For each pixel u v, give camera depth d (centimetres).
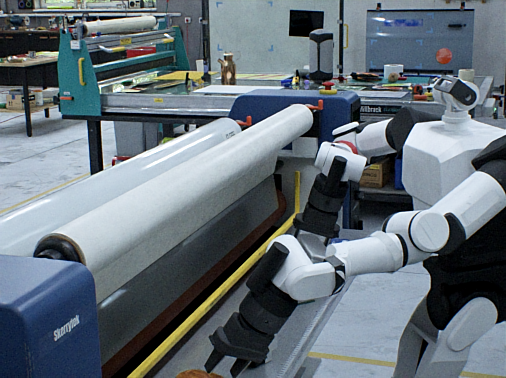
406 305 435.7
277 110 267.2
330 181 200.2
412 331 198.2
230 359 176.5
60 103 618.5
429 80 662.5
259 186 274.3
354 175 202.2
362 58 894.8
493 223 179.0
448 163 173.7
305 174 268.1
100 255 128.6
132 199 144.8
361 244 150.1
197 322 196.0
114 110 610.3
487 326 187.7
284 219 274.2
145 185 153.4
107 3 1419.8
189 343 184.7
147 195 148.7
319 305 204.9
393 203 634.6
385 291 455.8
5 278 103.9
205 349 181.5
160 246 178.5
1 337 96.6
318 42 638.1
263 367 172.5
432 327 202.5
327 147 203.3
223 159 182.1
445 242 151.1
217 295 199.4
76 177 740.5
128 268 164.4
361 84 629.8
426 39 825.8
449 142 175.5
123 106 606.2
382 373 360.9
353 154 203.6
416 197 188.1
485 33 847.7
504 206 160.0
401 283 467.3
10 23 1475.2
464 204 155.6
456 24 810.6
